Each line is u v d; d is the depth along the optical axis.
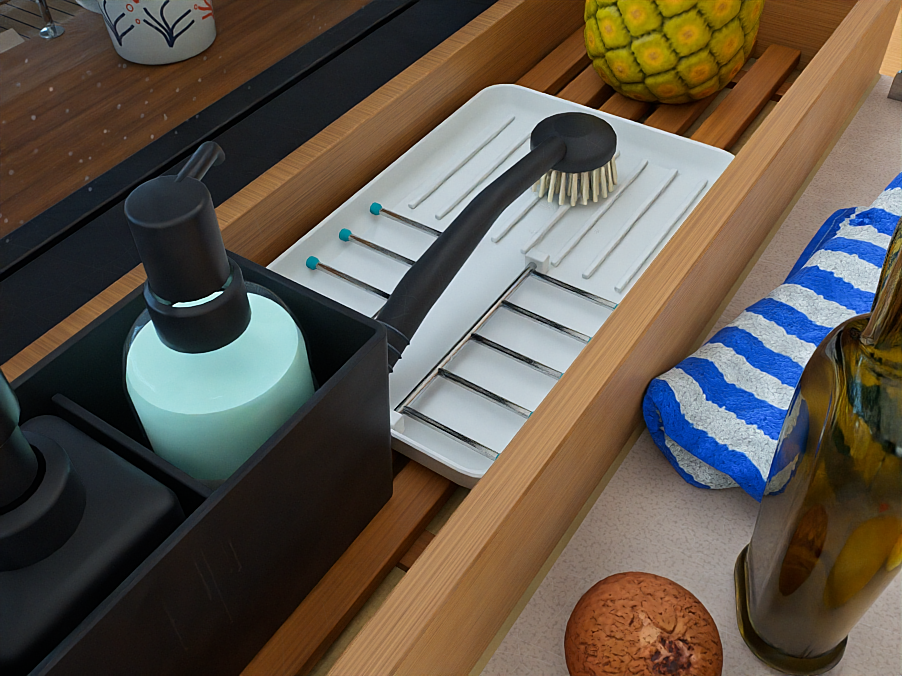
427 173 0.581
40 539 0.271
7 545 0.265
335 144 0.518
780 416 0.412
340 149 0.523
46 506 0.269
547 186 0.559
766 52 0.685
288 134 0.550
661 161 0.581
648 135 0.581
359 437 0.356
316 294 0.354
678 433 0.422
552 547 0.400
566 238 0.533
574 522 0.414
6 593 0.269
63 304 0.449
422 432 0.434
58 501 0.272
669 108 0.635
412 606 0.303
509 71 0.657
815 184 0.590
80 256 0.475
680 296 0.419
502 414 0.441
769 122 0.500
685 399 0.427
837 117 0.601
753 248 0.529
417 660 0.302
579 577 0.397
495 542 0.325
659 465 0.437
